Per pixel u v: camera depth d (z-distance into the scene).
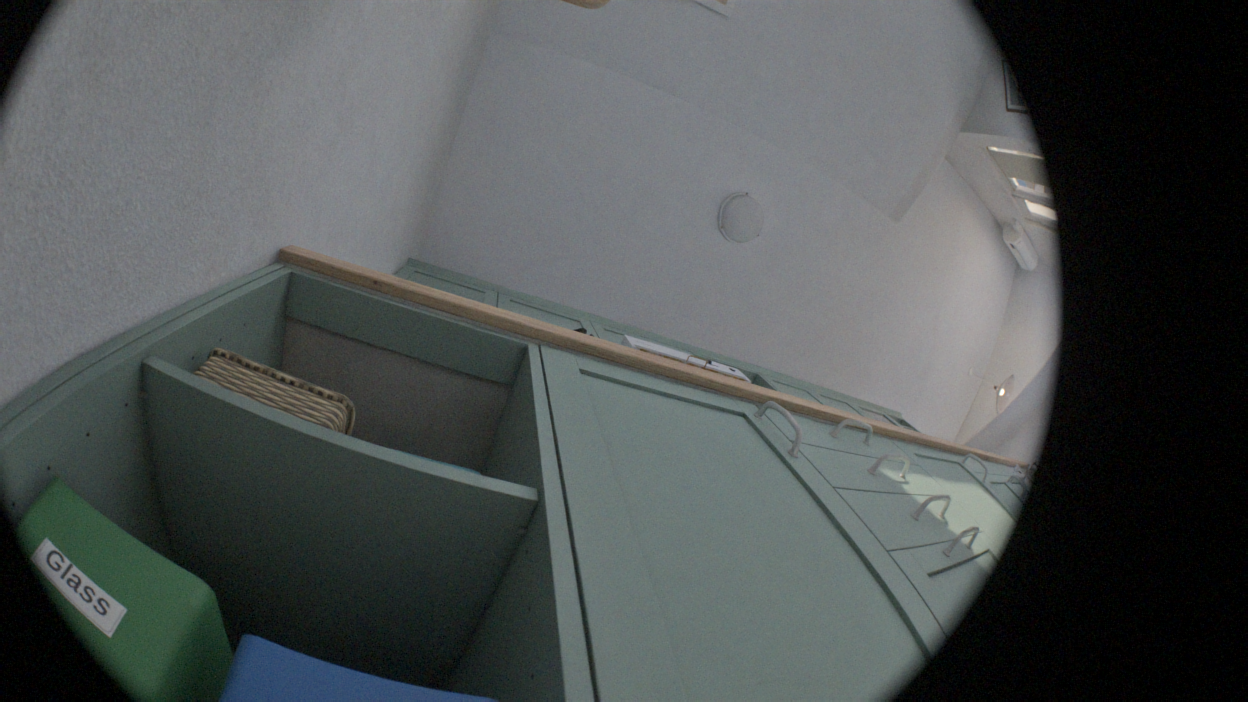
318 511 0.384
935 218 2.455
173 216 0.401
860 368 2.791
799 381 2.235
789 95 2.117
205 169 0.435
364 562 0.403
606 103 2.319
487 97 2.311
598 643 0.225
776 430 0.676
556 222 2.504
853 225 2.492
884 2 1.488
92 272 0.288
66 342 0.262
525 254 2.553
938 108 1.783
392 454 0.376
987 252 2.517
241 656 0.175
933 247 2.521
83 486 0.249
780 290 2.617
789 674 0.206
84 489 0.250
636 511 0.388
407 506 0.379
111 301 0.326
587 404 0.570
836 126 2.156
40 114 0.163
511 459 0.564
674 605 0.277
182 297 0.461
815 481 0.520
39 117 0.164
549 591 0.274
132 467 0.337
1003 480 0.732
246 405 0.359
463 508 0.379
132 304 0.363
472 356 0.730
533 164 2.415
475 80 2.283
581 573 0.286
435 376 0.761
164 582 0.186
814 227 2.501
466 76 2.004
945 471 0.718
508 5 2.082
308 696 0.168
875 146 2.153
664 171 2.422
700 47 2.062
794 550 0.368
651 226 2.510
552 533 0.324
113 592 0.152
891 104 1.920
